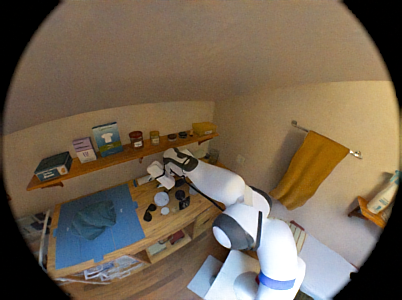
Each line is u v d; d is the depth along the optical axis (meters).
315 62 0.222
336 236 0.394
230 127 1.049
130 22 0.099
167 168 0.631
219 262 0.947
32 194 0.321
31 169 0.308
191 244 1.131
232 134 1.051
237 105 0.925
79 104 0.335
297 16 0.089
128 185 0.835
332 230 0.427
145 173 0.974
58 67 0.107
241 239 0.202
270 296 0.139
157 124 0.847
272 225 0.215
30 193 0.308
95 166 0.503
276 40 0.165
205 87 0.557
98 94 0.321
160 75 0.323
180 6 0.093
